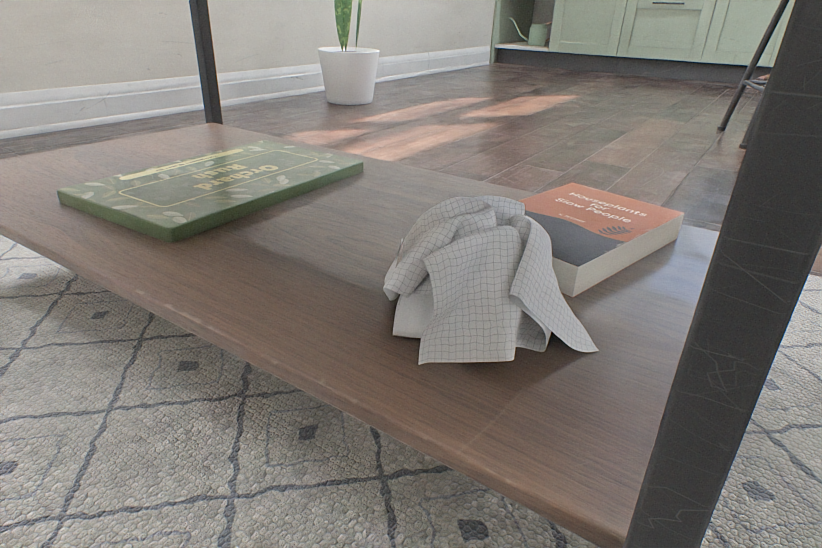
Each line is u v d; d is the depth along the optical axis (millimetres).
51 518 435
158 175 689
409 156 1474
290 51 2251
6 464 482
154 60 1795
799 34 142
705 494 203
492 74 3157
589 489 285
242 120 1815
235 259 516
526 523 441
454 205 413
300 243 554
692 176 1376
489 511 450
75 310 710
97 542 417
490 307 368
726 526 447
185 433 519
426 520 441
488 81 2881
